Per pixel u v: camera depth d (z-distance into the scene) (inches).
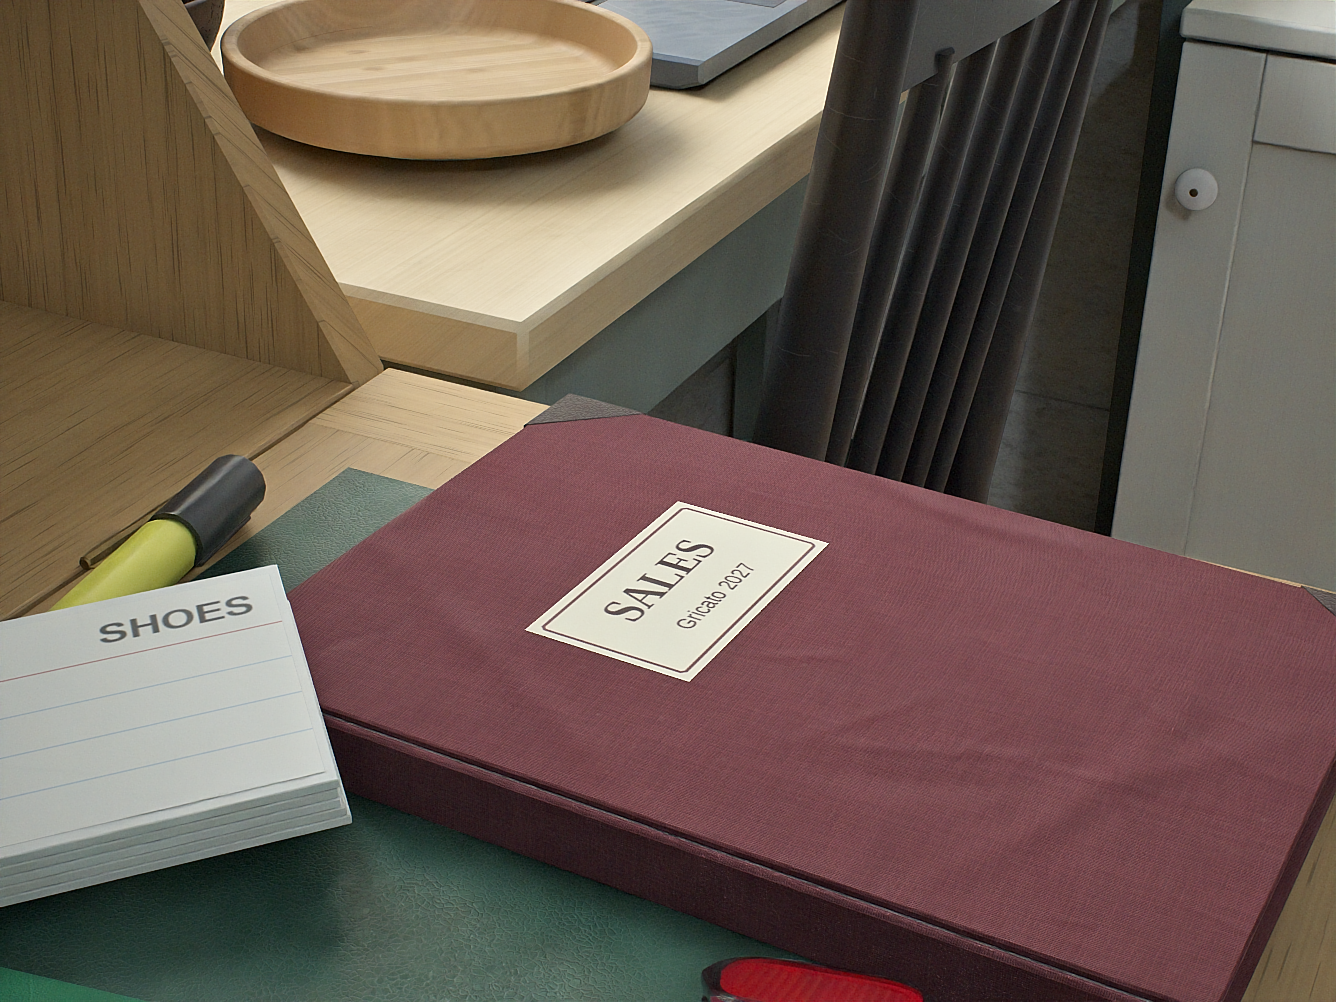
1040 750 19.32
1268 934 18.25
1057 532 23.02
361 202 32.85
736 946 17.93
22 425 26.06
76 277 28.75
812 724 19.55
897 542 22.68
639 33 36.55
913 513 23.27
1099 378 84.38
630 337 35.37
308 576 23.07
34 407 26.51
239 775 18.00
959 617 21.35
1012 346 47.11
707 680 20.13
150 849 17.76
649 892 18.34
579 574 21.80
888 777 18.85
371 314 29.82
